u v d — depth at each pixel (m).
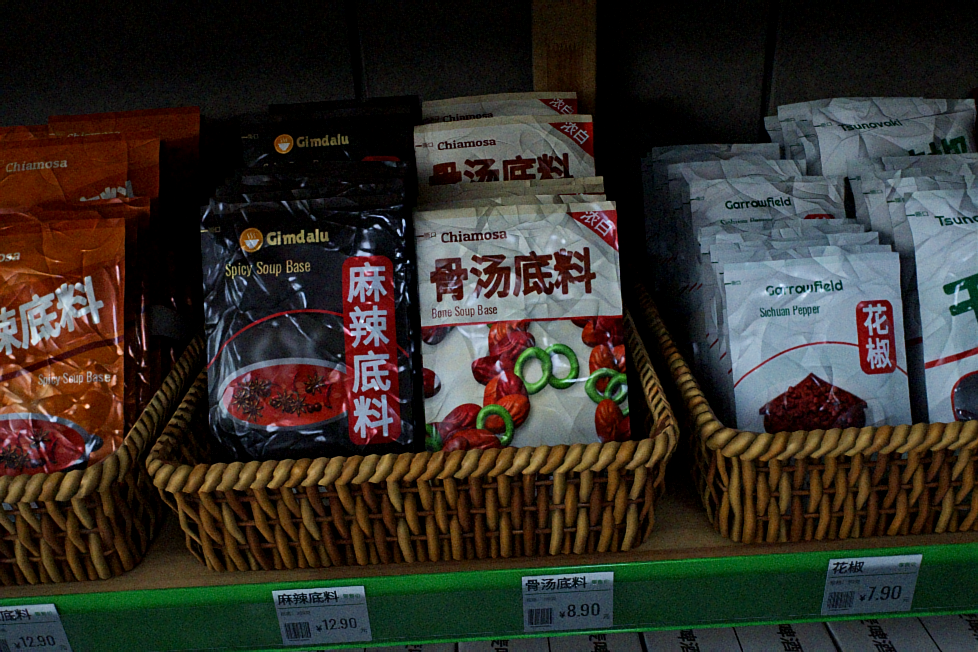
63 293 0.530
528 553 0.502
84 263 0.536
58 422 0.519
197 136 0.708
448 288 0.523
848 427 0.505
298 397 0.508
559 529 0.489
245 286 0.513
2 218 0.568
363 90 0.820
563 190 0.571
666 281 0.705
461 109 0.698
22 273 0.533
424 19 0.787
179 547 0.534
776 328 0.511
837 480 0.476
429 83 0.813
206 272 0.523
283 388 0.509
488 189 0.585
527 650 0.687
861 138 0.645
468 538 0.497
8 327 0.528
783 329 0.511
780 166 0.667
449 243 0.528
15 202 0.605
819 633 0.686
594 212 0.530
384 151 0.620
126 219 0.571
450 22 0.788
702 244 0.563
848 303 0.509
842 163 0.646
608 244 0.528
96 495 0.474
